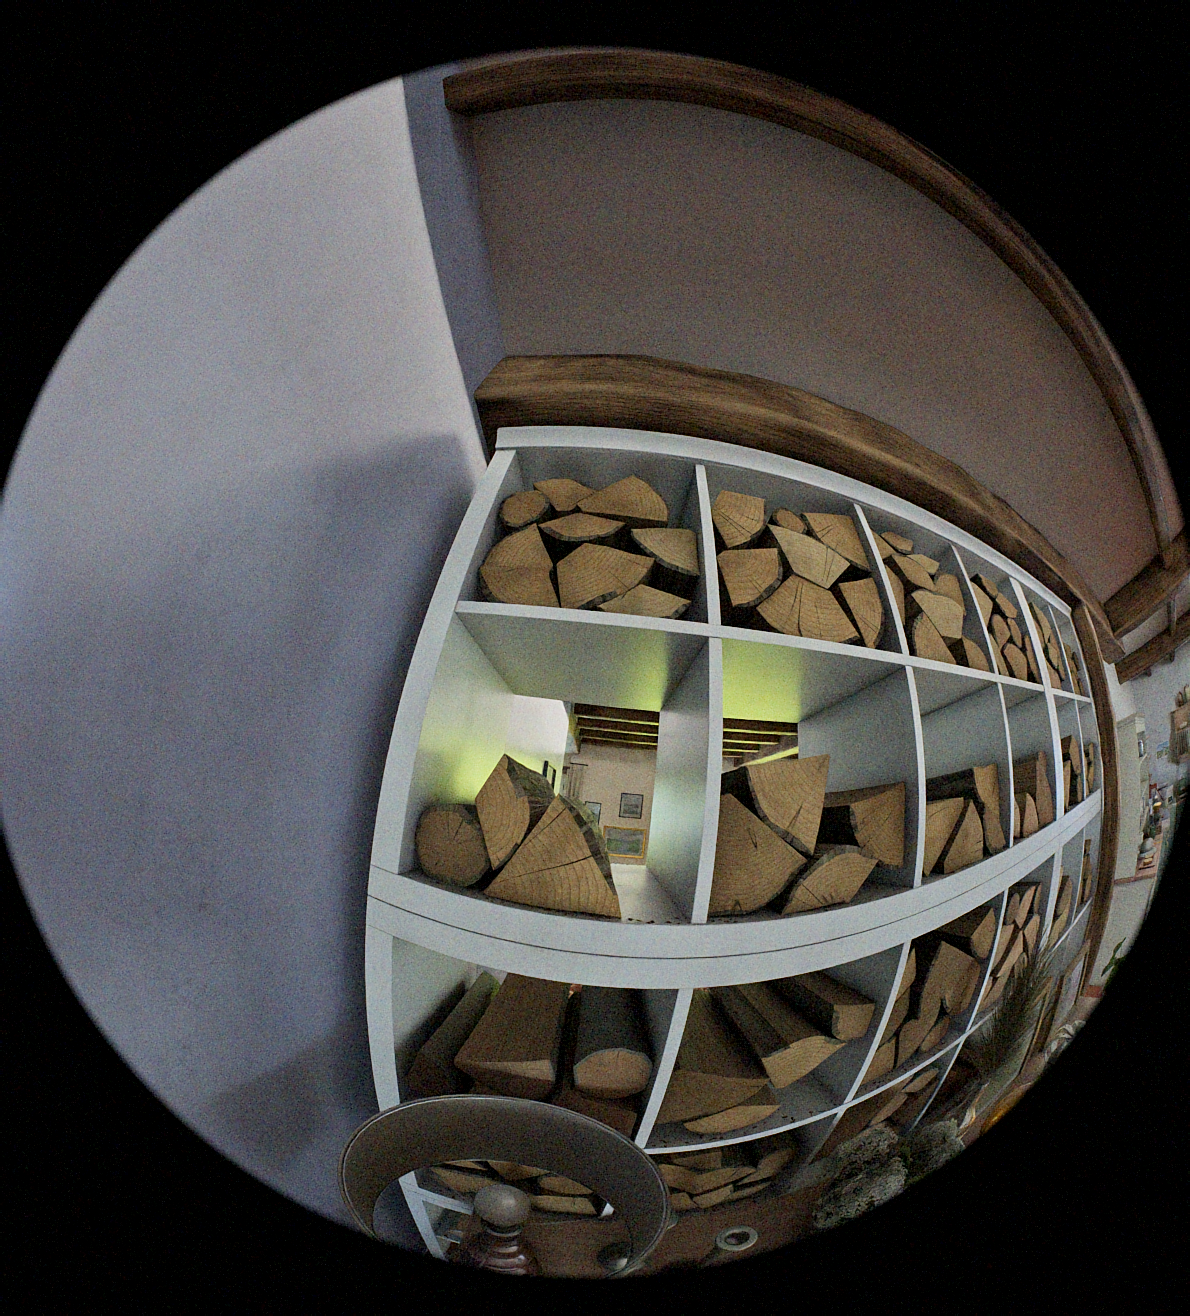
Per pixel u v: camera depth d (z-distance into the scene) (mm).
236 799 183
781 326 429
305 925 231
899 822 344
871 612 463
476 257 324
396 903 307
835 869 318
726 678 553
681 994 268
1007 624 453
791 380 543
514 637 507
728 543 507
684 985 269
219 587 165
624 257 361
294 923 216
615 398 511
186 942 78
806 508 596
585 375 516
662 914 339
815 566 491
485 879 402
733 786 442
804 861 339
